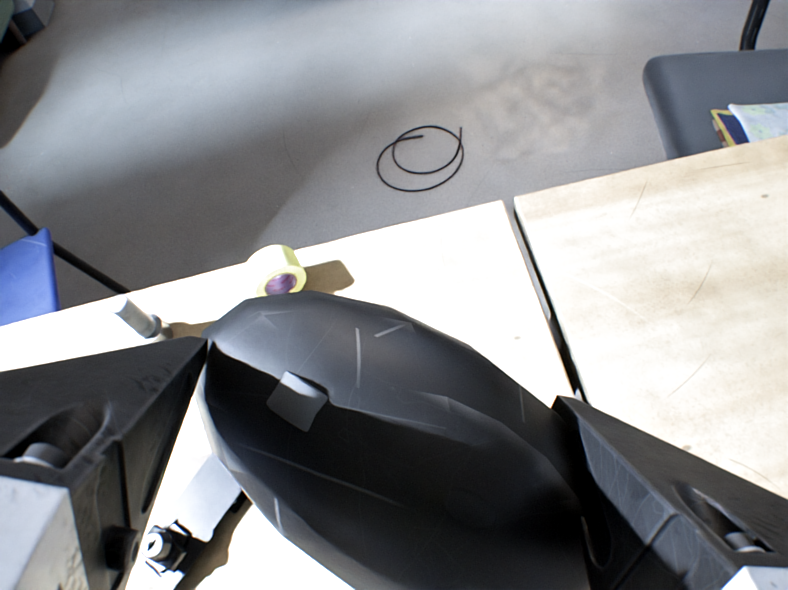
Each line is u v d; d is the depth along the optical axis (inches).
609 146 57.86
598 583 3.85
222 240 59.59
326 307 4.68
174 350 4.28
